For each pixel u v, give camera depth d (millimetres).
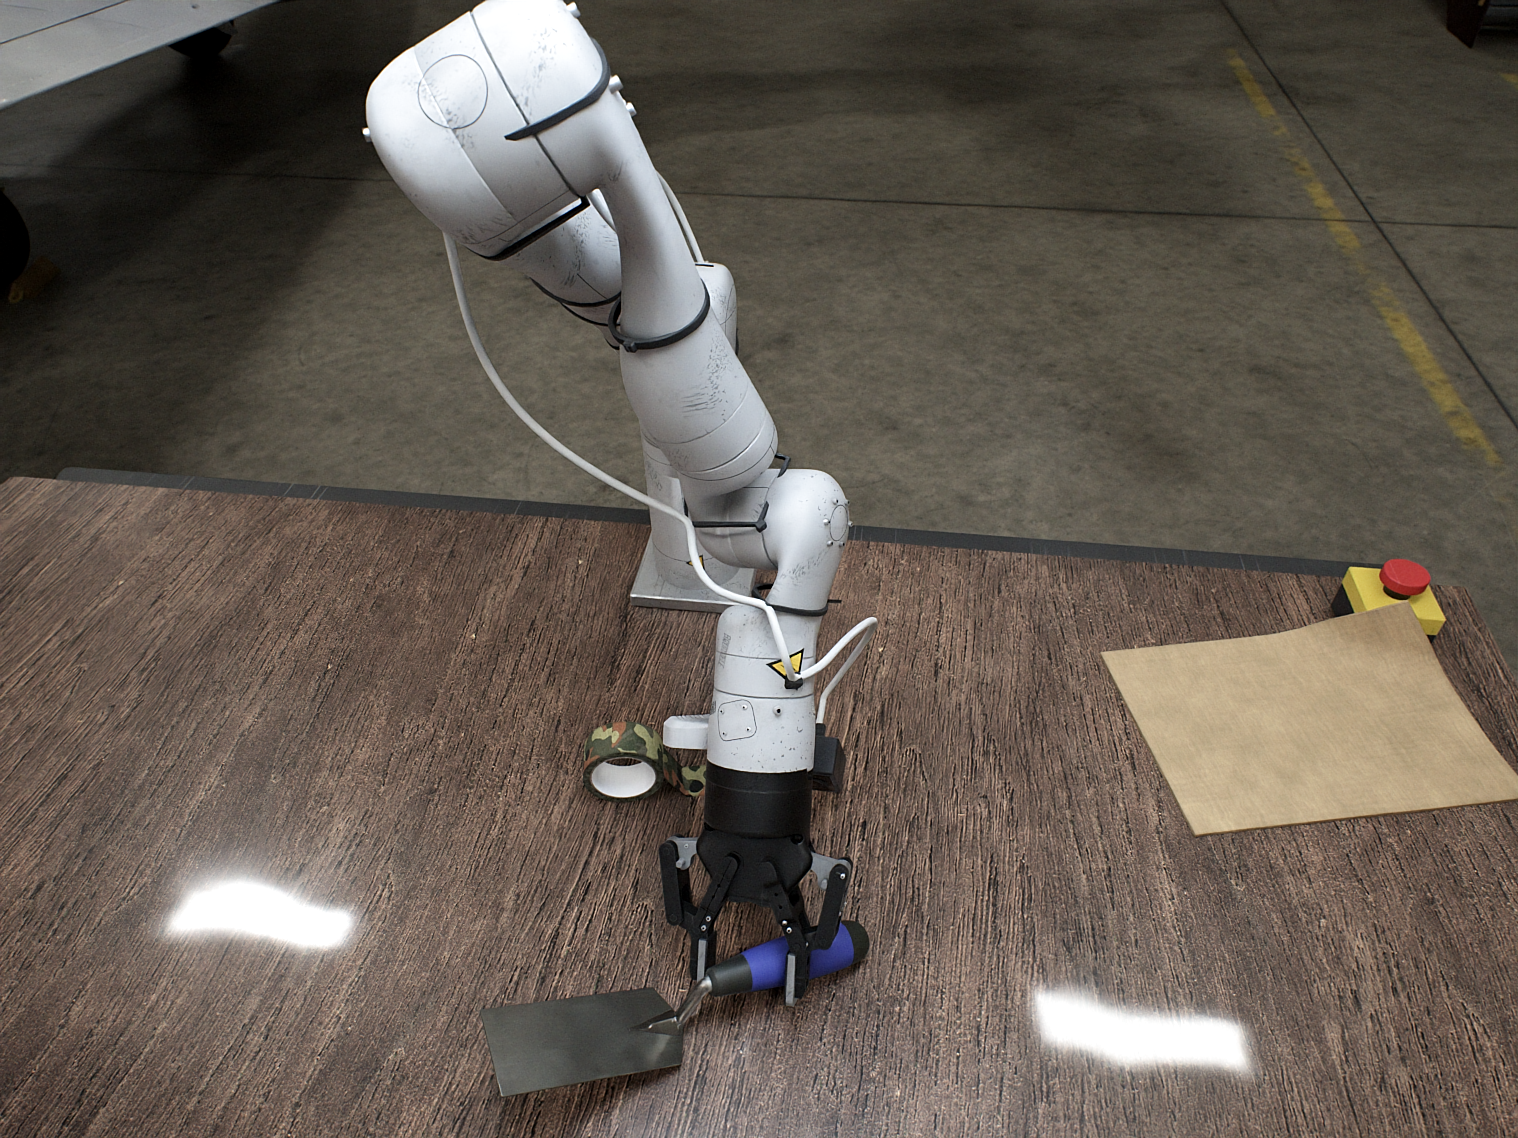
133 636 1056
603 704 975
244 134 4725
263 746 946
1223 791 884
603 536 1160
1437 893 812
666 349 567
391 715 970
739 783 693
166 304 3487
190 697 992
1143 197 3992
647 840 863
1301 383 2980
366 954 792
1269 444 2759
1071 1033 736
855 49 5530
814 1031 741
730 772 696
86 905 828
